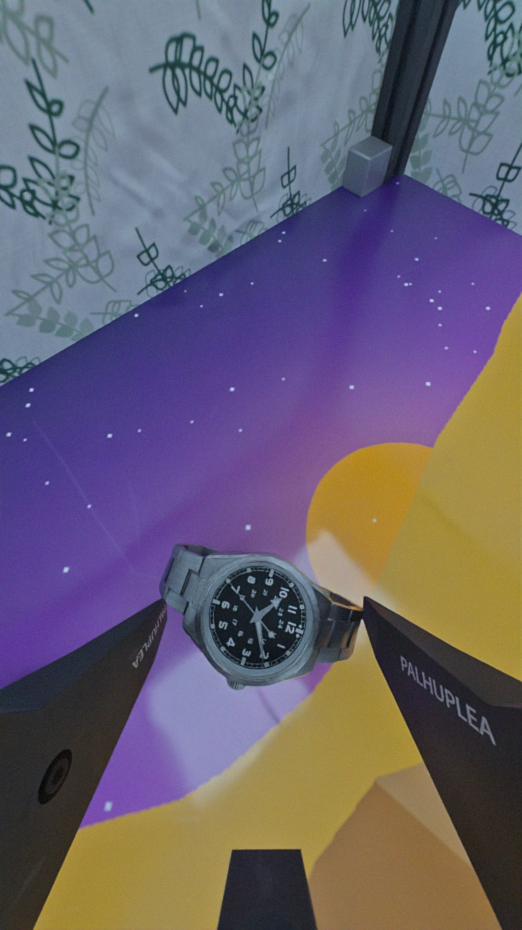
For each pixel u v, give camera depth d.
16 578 0.220
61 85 0.183
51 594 0.215
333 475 0.239
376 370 0.274
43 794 0.059
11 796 0.053
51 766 0.061
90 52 0.182
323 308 0.304
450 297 0.302
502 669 0.189
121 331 0.302
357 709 0.184
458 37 0.281
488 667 0.070
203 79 0.223
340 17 0.251
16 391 0.280
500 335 0.283
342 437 0.251
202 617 0.087
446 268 0.317
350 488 0.235
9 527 0.234
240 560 0.089
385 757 0.176
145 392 0.275
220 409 0.265
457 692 0.067
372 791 0.171
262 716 0.185
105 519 0.233
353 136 0.337
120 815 0.171
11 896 0.054
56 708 0.062
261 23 0.222
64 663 0.073
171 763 0.178
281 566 0.089
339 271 0.322
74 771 0.067
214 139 0.253
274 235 0.347
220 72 0.226
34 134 0.190
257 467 0.244
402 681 0.087
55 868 0.063
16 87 0.174
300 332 0.293
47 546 0.227
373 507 0.229
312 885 0.158
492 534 0.218
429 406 0.258
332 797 0.170
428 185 0.368
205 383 0.276
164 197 0.260
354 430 0.253
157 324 0.304
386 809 0.168
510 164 0.305
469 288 0.306
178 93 0.219
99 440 0.258
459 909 0.154
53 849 0.062
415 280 0.313
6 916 0.053
